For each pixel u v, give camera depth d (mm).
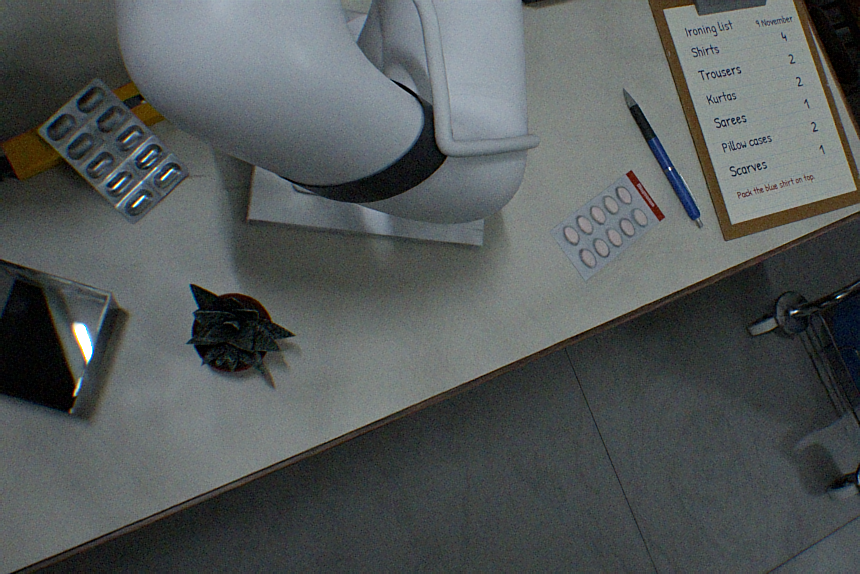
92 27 727
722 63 939
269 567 1345
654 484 1599
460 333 784
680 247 880
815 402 1754
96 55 723
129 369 682
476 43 524
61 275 679
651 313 1670
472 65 520
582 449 1566
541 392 1563
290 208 742
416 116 415
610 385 1611
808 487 1708
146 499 666
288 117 355
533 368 1567
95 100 686
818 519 1701
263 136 361
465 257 801
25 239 675
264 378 718
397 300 771
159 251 709
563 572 1506
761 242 914
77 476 652
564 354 1593
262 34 331
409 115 409
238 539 1338
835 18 1984
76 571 1248
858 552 1716
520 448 1528
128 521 658
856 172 973
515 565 1480
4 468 635
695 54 930
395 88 403
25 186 683
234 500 1349
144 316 695
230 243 731
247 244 736
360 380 745
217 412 699
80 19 724
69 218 690
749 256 906
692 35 934
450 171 456
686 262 879
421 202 472
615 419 1600
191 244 720
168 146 729
